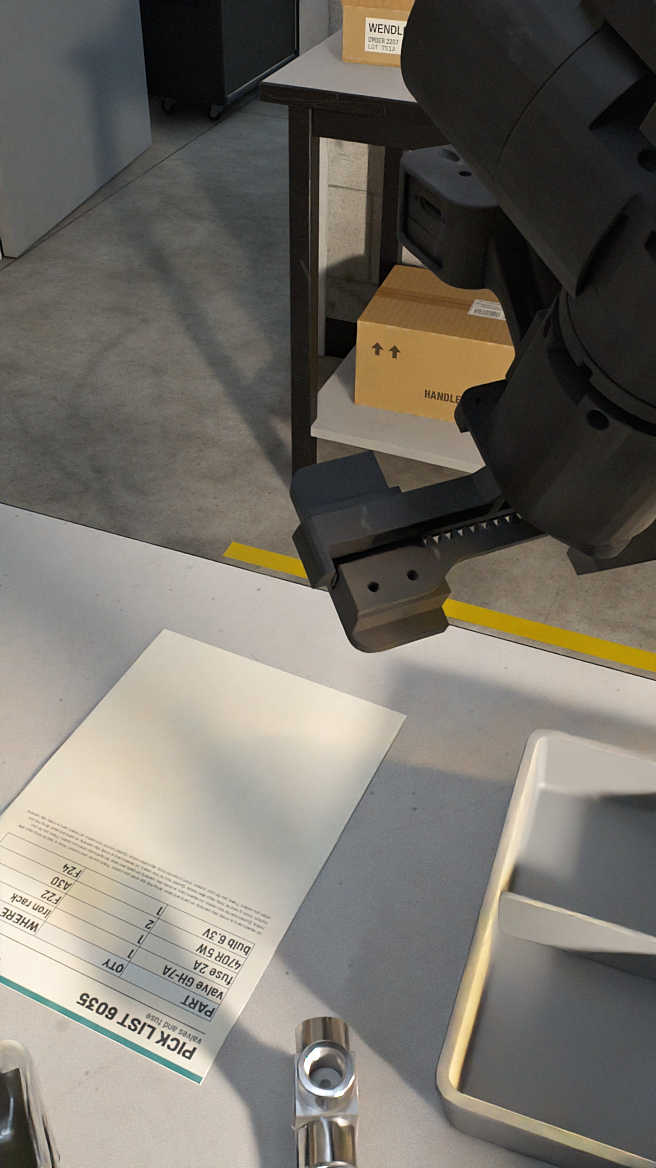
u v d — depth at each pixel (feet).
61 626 1.972
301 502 1.040
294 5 13.635
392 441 6.500
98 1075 1.346
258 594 2.049
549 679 1.890
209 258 9.850
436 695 1.856
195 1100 1.325
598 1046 1.373
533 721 1.813
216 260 9.819
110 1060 1.361
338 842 1.620
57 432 7.582
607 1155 1.176
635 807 1.653
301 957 1.474
